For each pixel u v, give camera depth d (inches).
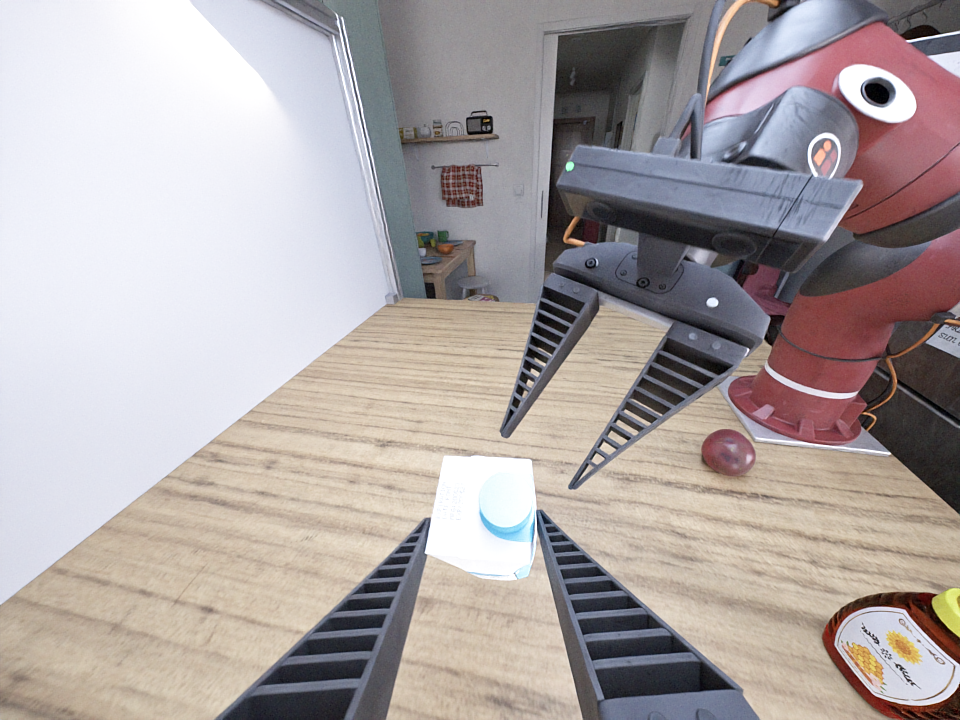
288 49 28.35
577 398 27.44
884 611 10.93
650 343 35.22
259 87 26.02
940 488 33.79
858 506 18.21
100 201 17.62
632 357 32.85
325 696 3.48
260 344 28.05
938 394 34.66
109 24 17.40
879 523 17.34
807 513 17.96
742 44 73.10
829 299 17.99
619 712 3.06
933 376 35.25
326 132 33.60
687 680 3.55
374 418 26.14
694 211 5.38
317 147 32.57
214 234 23.57
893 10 66.16
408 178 104.58
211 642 13.91
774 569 15.59
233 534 18.08
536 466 21.41
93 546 17.77
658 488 19.66
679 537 17.07
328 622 4.49
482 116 88.26
